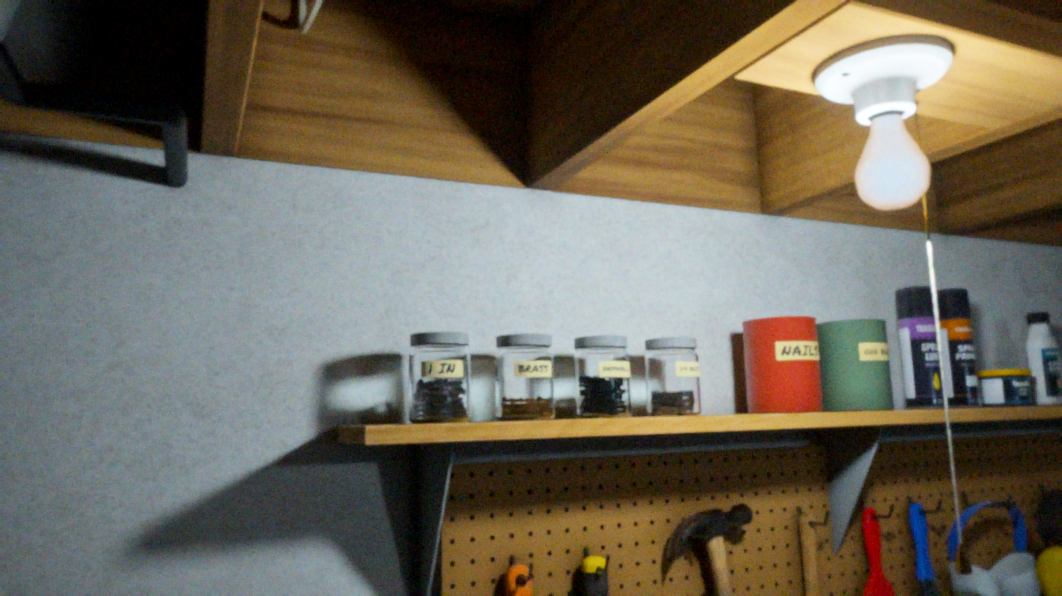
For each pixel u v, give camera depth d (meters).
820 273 1.241
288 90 0.921
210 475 0.827
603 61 0.849
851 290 1.264
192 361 0.837
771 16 0.601
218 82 0.689
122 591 0.778
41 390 0.775
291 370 0.878
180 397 0.826
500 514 0.931
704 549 1.044
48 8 0.682
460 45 1.026
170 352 0.829
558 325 1.029
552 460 0.970
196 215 0.861
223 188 0.877
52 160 0.809
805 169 1.119
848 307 1.256
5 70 0.568
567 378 1.023
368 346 0.919
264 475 0.850
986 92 0.752
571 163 0.937
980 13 0.645
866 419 1.020
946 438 1.305
